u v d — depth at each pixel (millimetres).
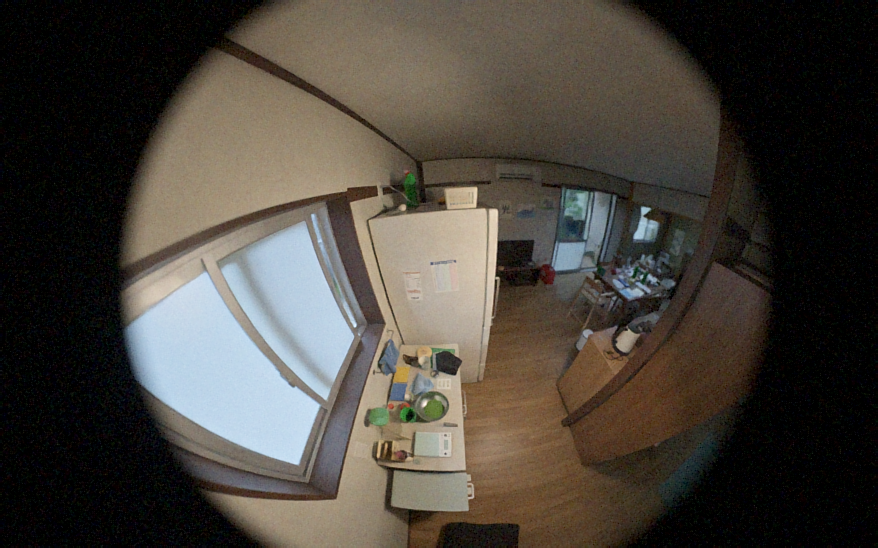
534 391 1499
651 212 1332
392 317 1172
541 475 735
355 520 202
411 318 1171
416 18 130
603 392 732
